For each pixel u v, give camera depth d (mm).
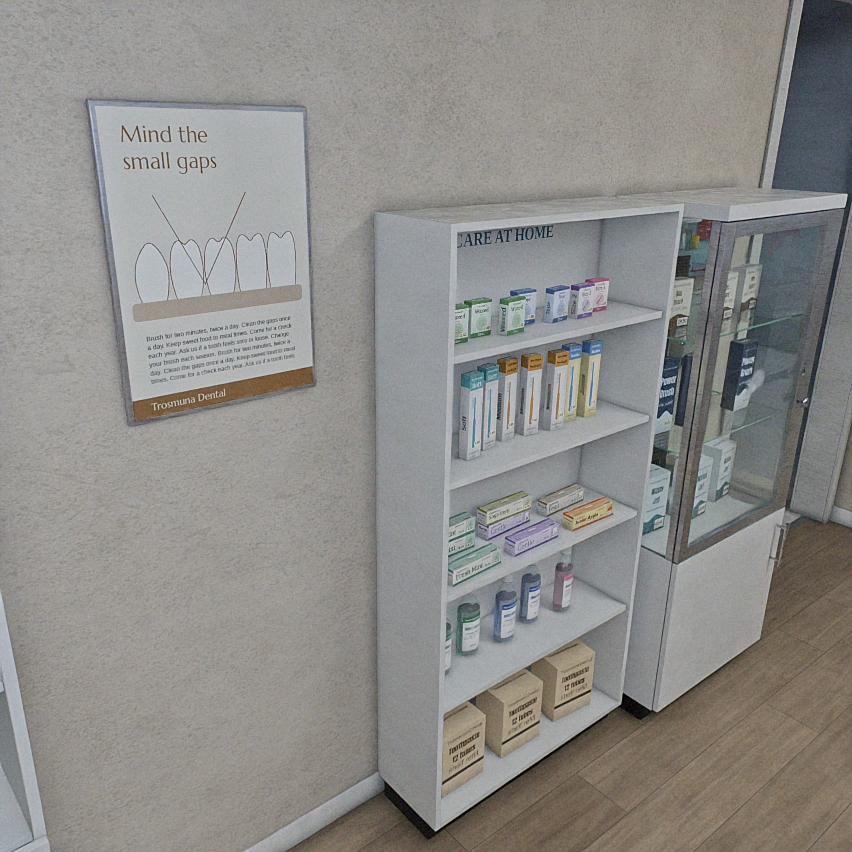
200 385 1609
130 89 1383
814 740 2600
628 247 2207
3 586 1486
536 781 2412
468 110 1863
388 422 1907
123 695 1716
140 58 1380
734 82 2497
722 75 2447
